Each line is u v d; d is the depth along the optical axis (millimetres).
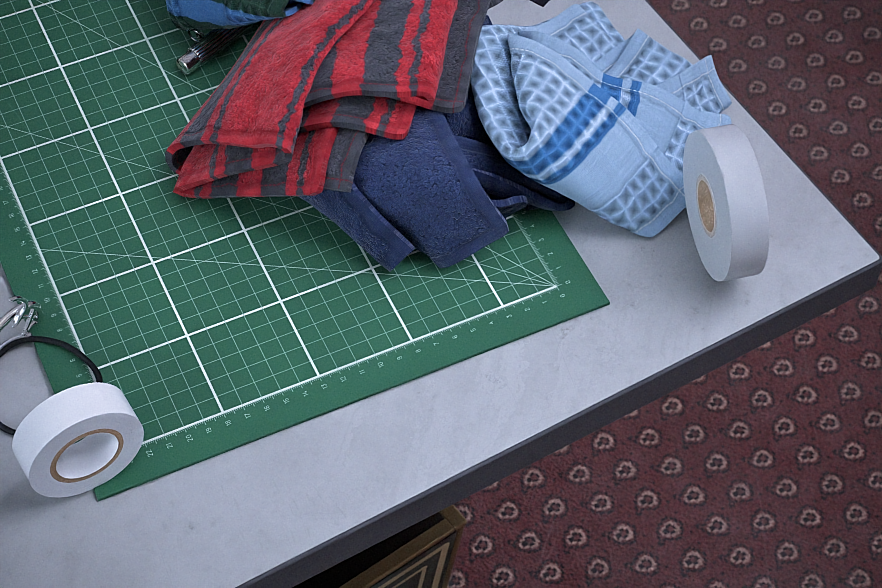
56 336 942
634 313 953
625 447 1781
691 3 2127
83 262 969
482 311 950
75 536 878
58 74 1046
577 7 1037
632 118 978
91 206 991
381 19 980
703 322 949
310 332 943
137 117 1027
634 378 930
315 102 952
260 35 1004
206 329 944
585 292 957
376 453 904
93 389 860
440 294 957
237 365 931
